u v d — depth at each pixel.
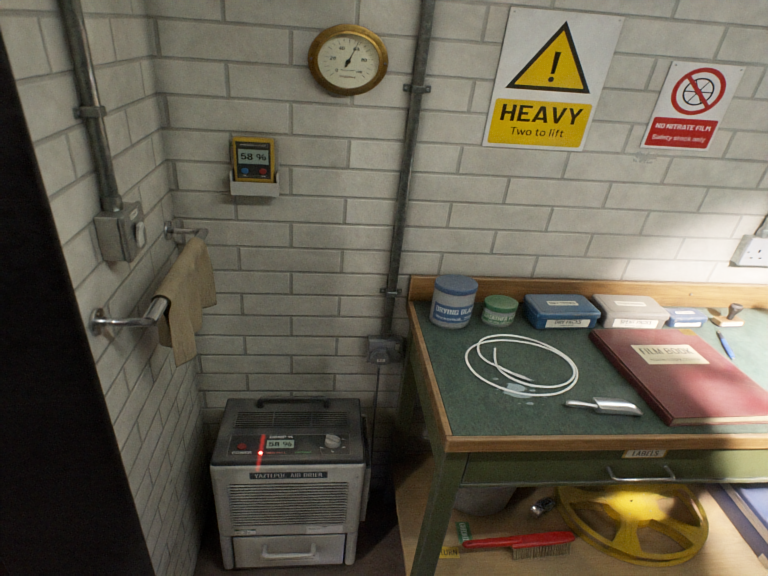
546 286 1.348
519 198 1.218
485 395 1.010
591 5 0.997
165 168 1.093
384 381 1.516
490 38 1.015
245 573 1.500
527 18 0.998
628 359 1.119
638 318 1.264
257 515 1.330
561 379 1.076
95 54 0.744
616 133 1.148
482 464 0.974
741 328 1.336
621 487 1.553
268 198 1.164
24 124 0.574
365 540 1.626
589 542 1.417
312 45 0.992
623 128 1.142
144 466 1.026
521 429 0.930
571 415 0.975
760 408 0.999
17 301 0.701
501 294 1.351
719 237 1.328
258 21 0.964
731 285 1.400
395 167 1.148
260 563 1.468
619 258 1.339
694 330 1.308
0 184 0.610
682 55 1.065
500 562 1.346
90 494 0.942
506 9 0.989
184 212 1.166
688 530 1.433
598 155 1.173
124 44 0.848
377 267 1.292
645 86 1.094
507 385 1.044
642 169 1.202
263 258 1.250
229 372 1.445
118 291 0.863
